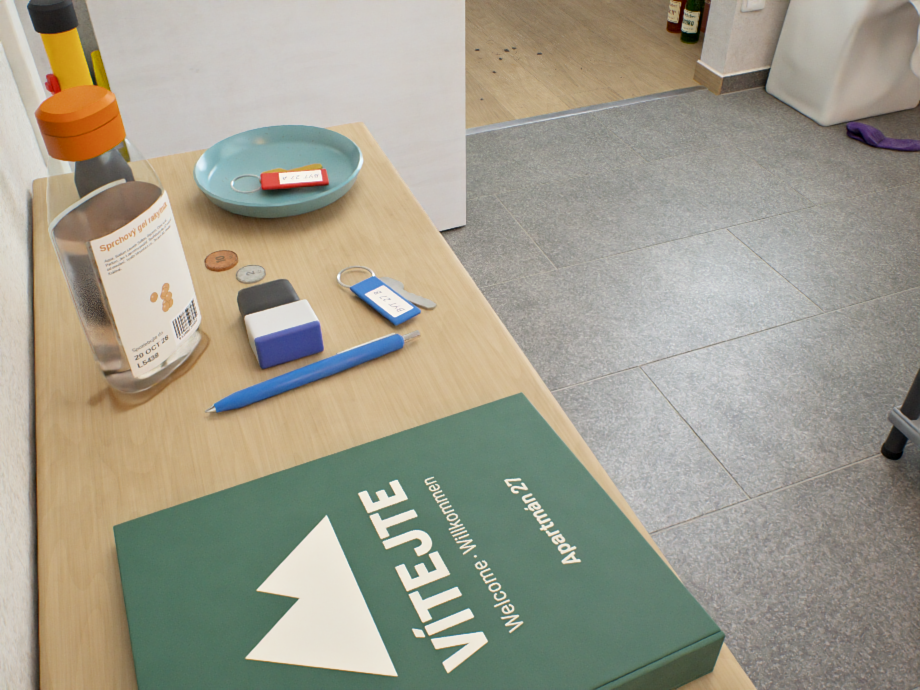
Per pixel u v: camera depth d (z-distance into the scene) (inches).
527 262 79.50
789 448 61.26
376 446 18.25
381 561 15.69
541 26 126.50
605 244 81.70
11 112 29.12
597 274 77.93
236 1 62.83
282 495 17.18
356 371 20.95
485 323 22.36
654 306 74.19
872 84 98.69
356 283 23.77
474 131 100.12
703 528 55.90
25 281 23.90
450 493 17.02
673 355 69.18
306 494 17.18
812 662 48.61
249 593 15.23
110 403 20.16
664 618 14.41
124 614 15.83
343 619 14.67
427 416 19.74
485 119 102.72
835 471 59.56
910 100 102.62
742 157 94.82
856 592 52.10
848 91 98.41
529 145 97.46
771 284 76.51
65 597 16.12
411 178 78.20
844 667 48.36
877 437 62.01
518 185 90.49
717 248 81.01
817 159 94.31
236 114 67.94
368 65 69.96
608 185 90.32
